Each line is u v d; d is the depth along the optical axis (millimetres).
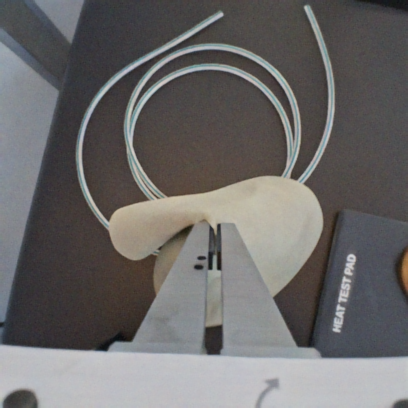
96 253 379
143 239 220
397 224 336
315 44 376
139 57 395
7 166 512
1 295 554
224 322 105
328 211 360
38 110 557
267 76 378
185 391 65
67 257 382
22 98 514
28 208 582
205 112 381
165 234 207
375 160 359
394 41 369
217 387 66
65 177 391
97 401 63
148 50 395
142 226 215
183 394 65
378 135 361
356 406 61
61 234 385
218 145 377
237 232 170
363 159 360
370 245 337
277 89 375
